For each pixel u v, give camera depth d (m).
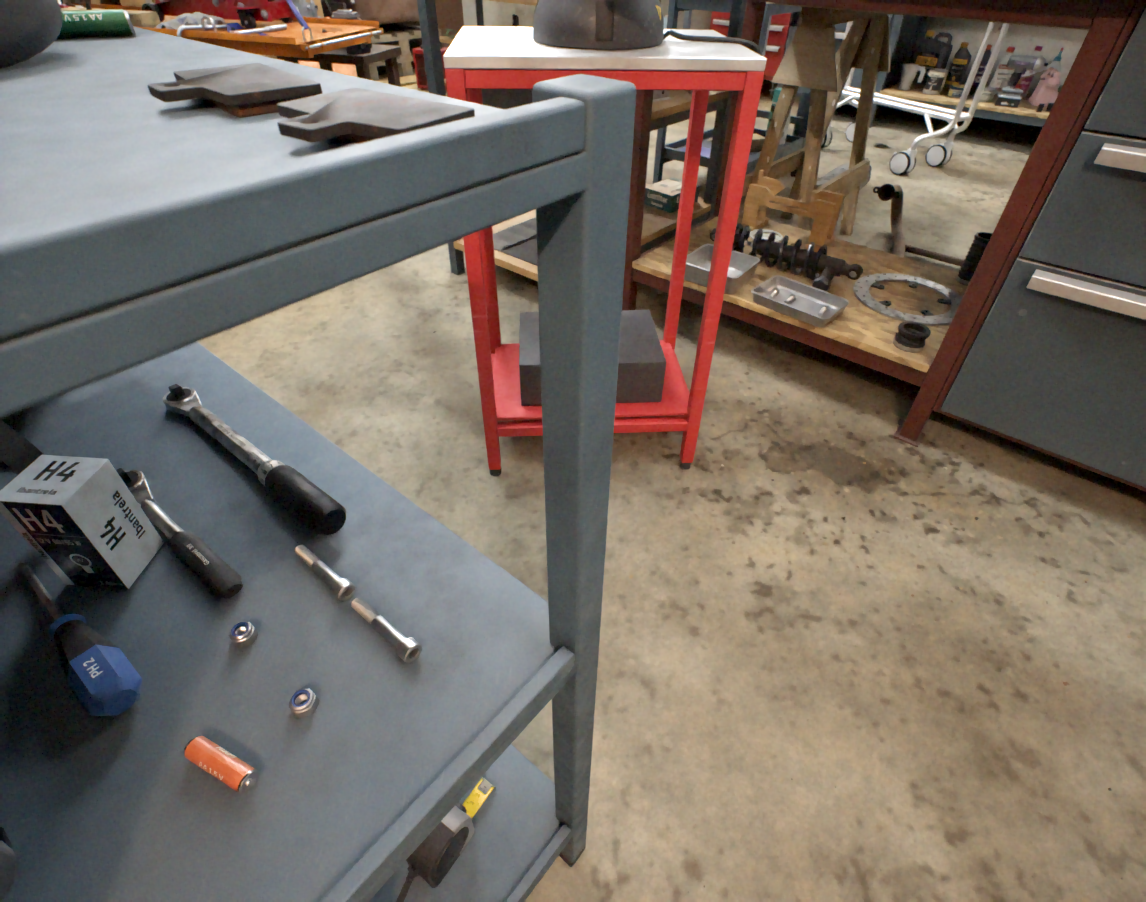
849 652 0.992
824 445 1.393
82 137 0.211
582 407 0.281
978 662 0.982
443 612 0.460
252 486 0.558
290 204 0.137
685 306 1.891
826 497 1.265
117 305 0.120
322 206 0.143
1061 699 0.937
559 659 0.415
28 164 0.186
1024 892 0.746
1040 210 1.051
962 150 3.364
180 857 0.335
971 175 3.010
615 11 0.823
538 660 0.431
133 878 0.328
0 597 0.461
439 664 0.427
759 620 1.036
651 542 1.165
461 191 0.175
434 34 1.591
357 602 0.454
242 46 2.433
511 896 0.613
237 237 0.131
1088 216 0.991
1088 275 1.033
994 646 1.005
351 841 0.343
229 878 0.328
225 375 0.693
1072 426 1.159
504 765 0.726
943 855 0.774
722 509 1.234
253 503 0.541
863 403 1.521
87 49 0.352
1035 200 1.040
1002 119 3.313
